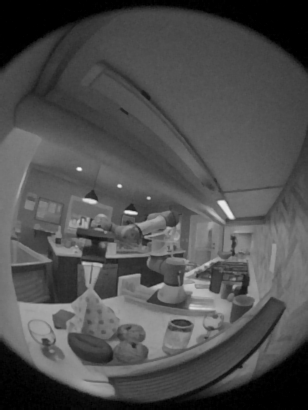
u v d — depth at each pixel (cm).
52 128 9.6
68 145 13.1
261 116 9.8
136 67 7.2
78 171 309.9
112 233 38.8
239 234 232.3
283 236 26.3
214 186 31.0
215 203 50.0
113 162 17.4
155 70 7.6
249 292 50.1
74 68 5.7
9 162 10.8
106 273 150.3
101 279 142.7
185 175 30.5
